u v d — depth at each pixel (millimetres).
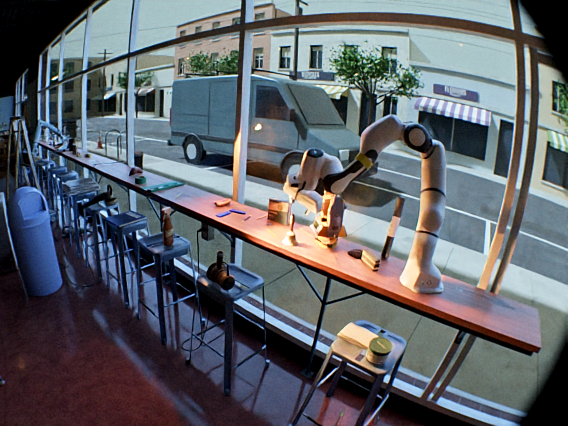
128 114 3190
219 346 2319
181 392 1844
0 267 2848
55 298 2641
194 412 1691
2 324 2103
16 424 1234
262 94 6561
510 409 1180
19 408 1368
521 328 841
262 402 1801
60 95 5267
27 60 8261
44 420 1358
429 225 1069
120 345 2207
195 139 8441
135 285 3040
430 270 1182
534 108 848
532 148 907
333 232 1541
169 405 1723
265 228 1815
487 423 1127
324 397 1826
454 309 1047
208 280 1847
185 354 2205
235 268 1997
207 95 7755
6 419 1234
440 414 1385
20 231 2371
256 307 2609
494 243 1123
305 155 1263
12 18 4619
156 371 2003
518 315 925
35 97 7185
